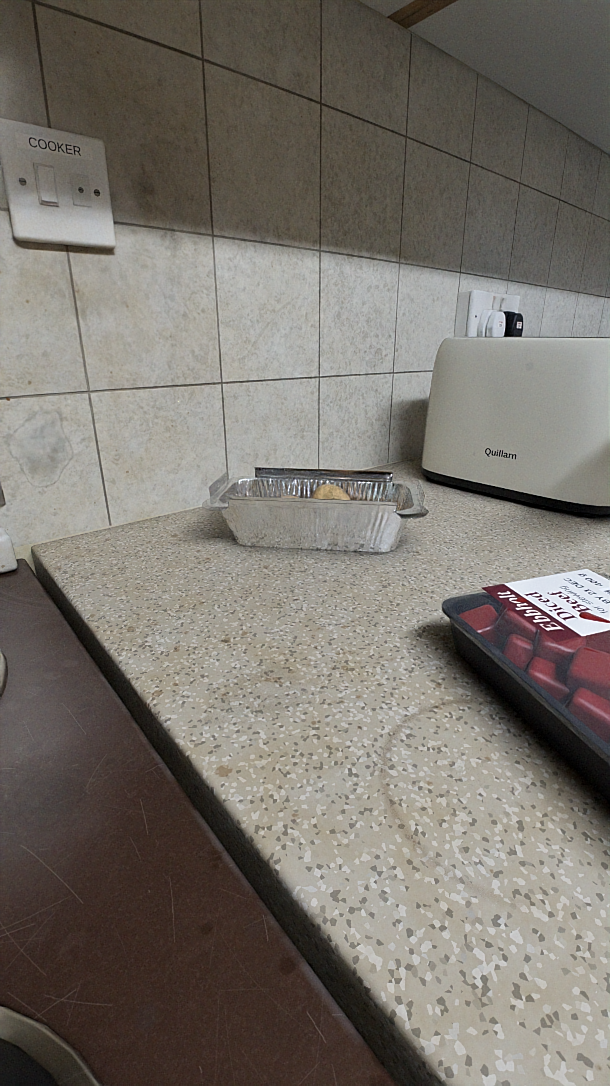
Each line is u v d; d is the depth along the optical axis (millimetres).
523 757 229
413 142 630
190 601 370
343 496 467
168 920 168
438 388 632
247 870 205
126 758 236
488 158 731
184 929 166
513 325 804
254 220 524
